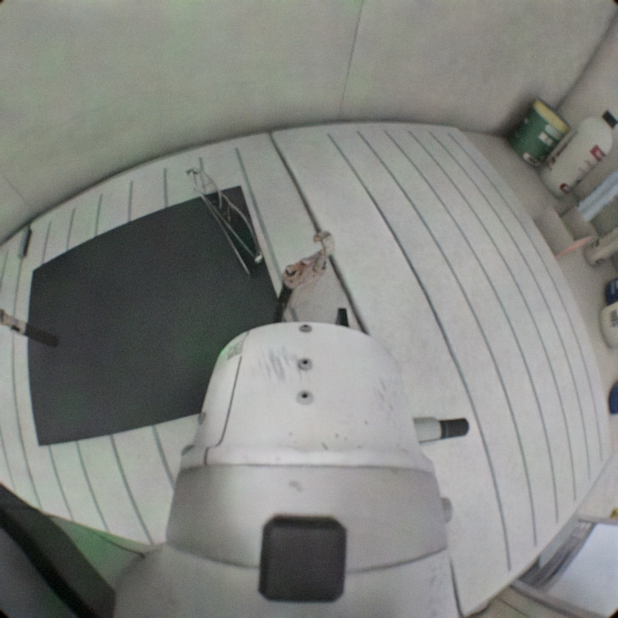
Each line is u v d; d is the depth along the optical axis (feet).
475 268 0.854
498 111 1.193
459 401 0.681
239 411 0.216
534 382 0.719
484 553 0.489
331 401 0.219
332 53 0.754
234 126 0.980
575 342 0.799
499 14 0.473
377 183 0.946
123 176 0.877
